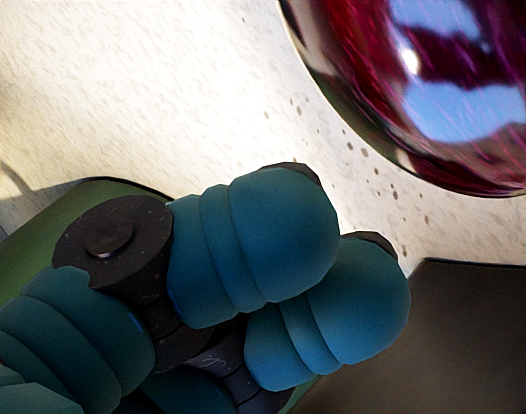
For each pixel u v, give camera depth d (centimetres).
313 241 14.1
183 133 42.3
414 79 19.4
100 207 14.9
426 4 18.9
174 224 14.3
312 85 34.4
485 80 19.1
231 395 15.8
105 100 44.9
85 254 14.3
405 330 34.3
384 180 35.3
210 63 37.6
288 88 35.5
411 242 36.7
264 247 14.0
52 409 10.2
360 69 19.9
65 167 52.7
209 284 14.1
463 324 32.8
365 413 32.3
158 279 14.1
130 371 14.0
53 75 46.6
